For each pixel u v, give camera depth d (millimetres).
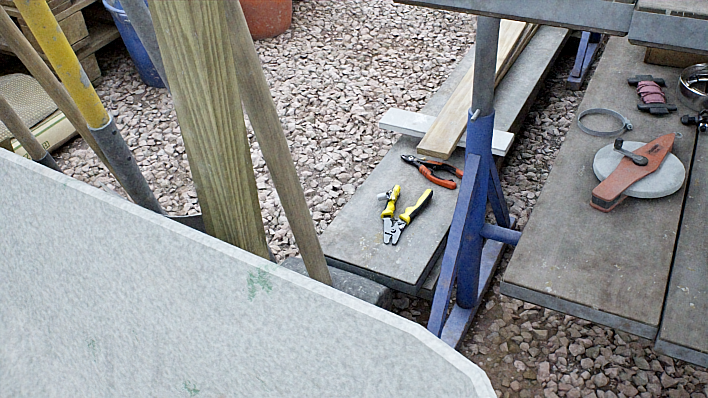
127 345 715
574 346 1251
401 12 2454
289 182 980
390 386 550
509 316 1313
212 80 657
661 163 1185
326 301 570
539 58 1858
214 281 631
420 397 531
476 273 1239
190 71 647
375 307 558
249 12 2244
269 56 2238
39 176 732
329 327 574
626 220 1107
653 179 1152
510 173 1664
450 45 2226
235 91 696
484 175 1096
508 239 1154
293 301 588
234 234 775
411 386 536
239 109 711
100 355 742
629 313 956
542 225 1108
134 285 688
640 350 1238
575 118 1348
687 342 912
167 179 1735
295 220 1044
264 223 1571
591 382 1194
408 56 2181
